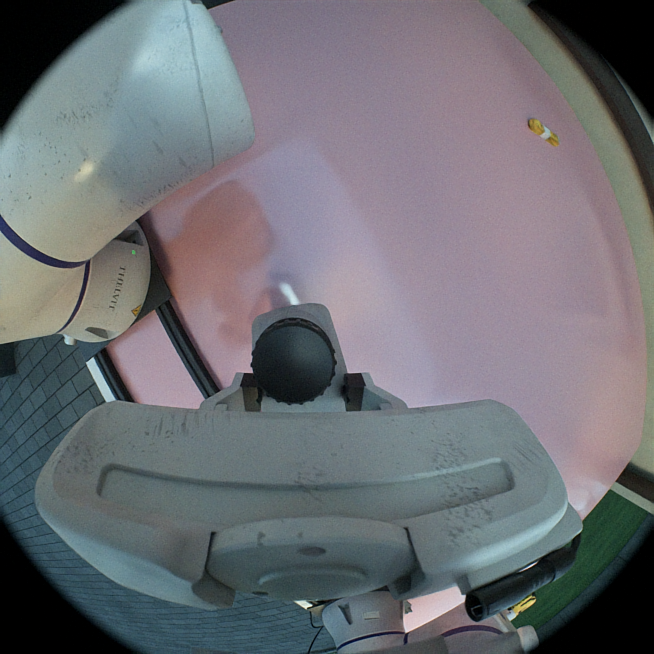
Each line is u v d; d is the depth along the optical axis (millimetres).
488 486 74
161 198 168
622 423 538
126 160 110
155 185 143
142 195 143
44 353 964
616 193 498
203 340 372
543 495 63
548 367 453
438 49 373
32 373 954
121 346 356
